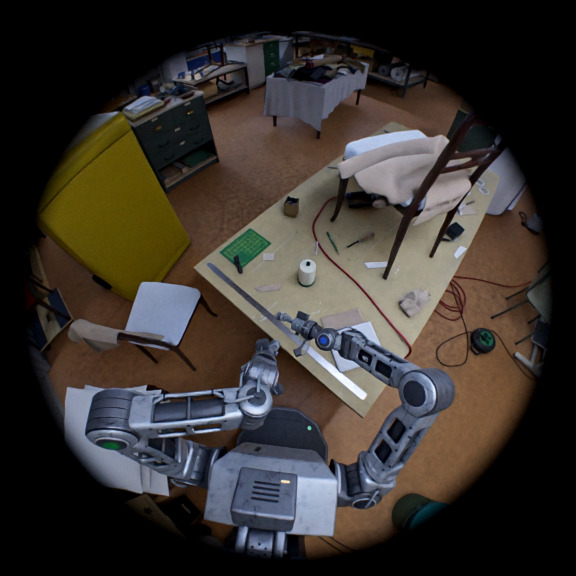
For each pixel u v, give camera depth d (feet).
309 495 1.709
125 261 5.534
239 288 3.870
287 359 5.944
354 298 3.770
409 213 2.848
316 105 9.178
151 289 5.101
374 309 3.677
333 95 9.296
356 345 2.126
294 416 4.592
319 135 10.490
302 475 1.794
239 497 0.960
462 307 6.471
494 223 8.174
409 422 1.538
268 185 9.029
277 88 9.374
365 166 2.877
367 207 4.727
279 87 9.289
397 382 1.699
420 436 1.660
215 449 2.082
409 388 1.547
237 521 0.938
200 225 8.095
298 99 9.365
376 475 1.686
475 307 6.544
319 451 4.289
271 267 4.062
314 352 3.371
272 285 3.888
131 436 1.165
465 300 6.617
